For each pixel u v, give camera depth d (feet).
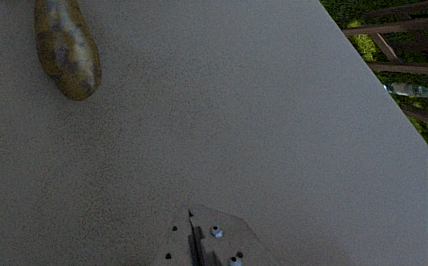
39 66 0.583
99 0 0.640
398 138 0.601
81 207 0.512
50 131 0.547
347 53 0.652
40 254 0.485
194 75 0.605
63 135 0.547
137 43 0.616
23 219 0.499
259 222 0.529
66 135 0.547
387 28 3.362
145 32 0.626
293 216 0.537
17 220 0.497
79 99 0.501
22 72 0.577
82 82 0.487
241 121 0.584
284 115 0.595
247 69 0.620
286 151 0.573
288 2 0.681
